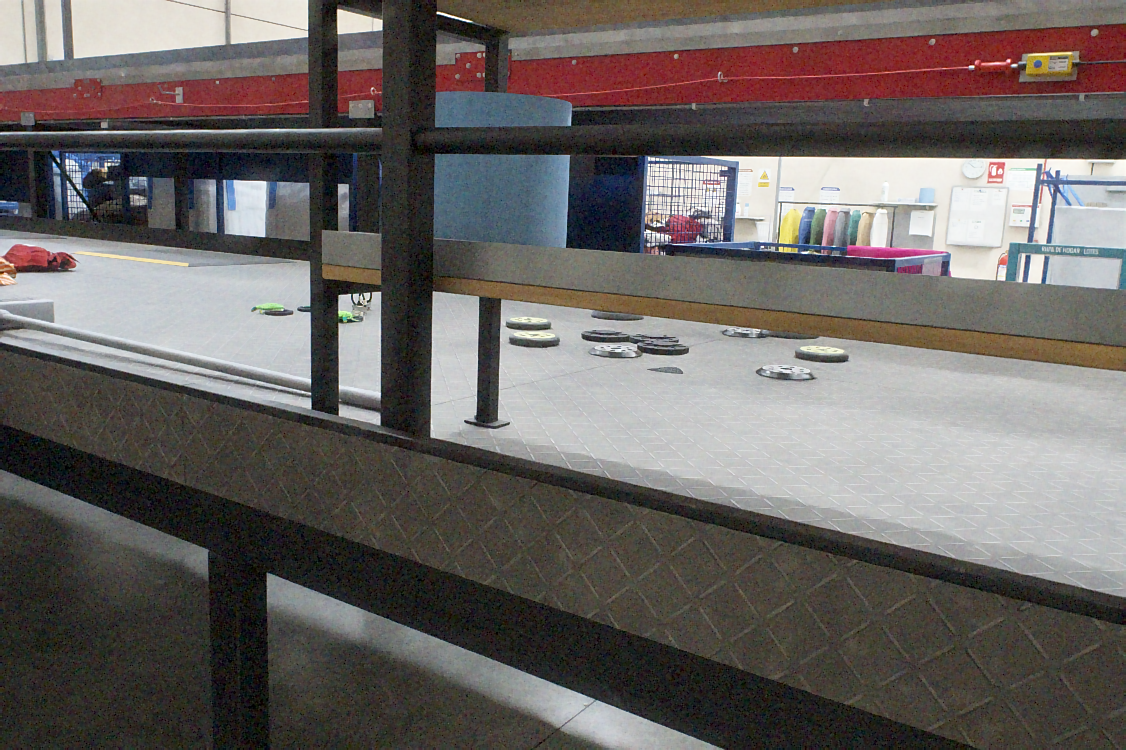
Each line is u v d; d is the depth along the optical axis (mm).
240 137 1092
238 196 7189
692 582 789
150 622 3240
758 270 811
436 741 2604
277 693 2818
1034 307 693
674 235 5418
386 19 932
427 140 931
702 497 1129
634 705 845
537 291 947
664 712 828
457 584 950
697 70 3344
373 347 2124
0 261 3074
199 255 4540
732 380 1900
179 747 2527
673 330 2619
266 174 6483
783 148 730
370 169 4336
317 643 3139
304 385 1592
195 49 4863
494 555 911
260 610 1204
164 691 2803
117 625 3208
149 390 1210
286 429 1064
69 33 7574
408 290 964
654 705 833
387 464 979
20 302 2165
